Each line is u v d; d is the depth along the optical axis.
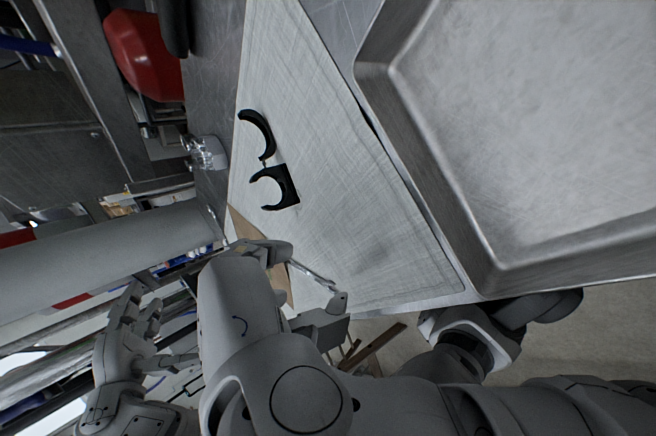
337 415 0.078
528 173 0.116
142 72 0.524
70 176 0.448
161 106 2.576
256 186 0.335
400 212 0.182
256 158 0.295
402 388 0.096
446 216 0.134
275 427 0.071
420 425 0.081
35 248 0.536
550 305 0.322
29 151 0.373
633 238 0.101
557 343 1.030
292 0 0.159
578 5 0.084
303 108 0.200
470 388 0.099
